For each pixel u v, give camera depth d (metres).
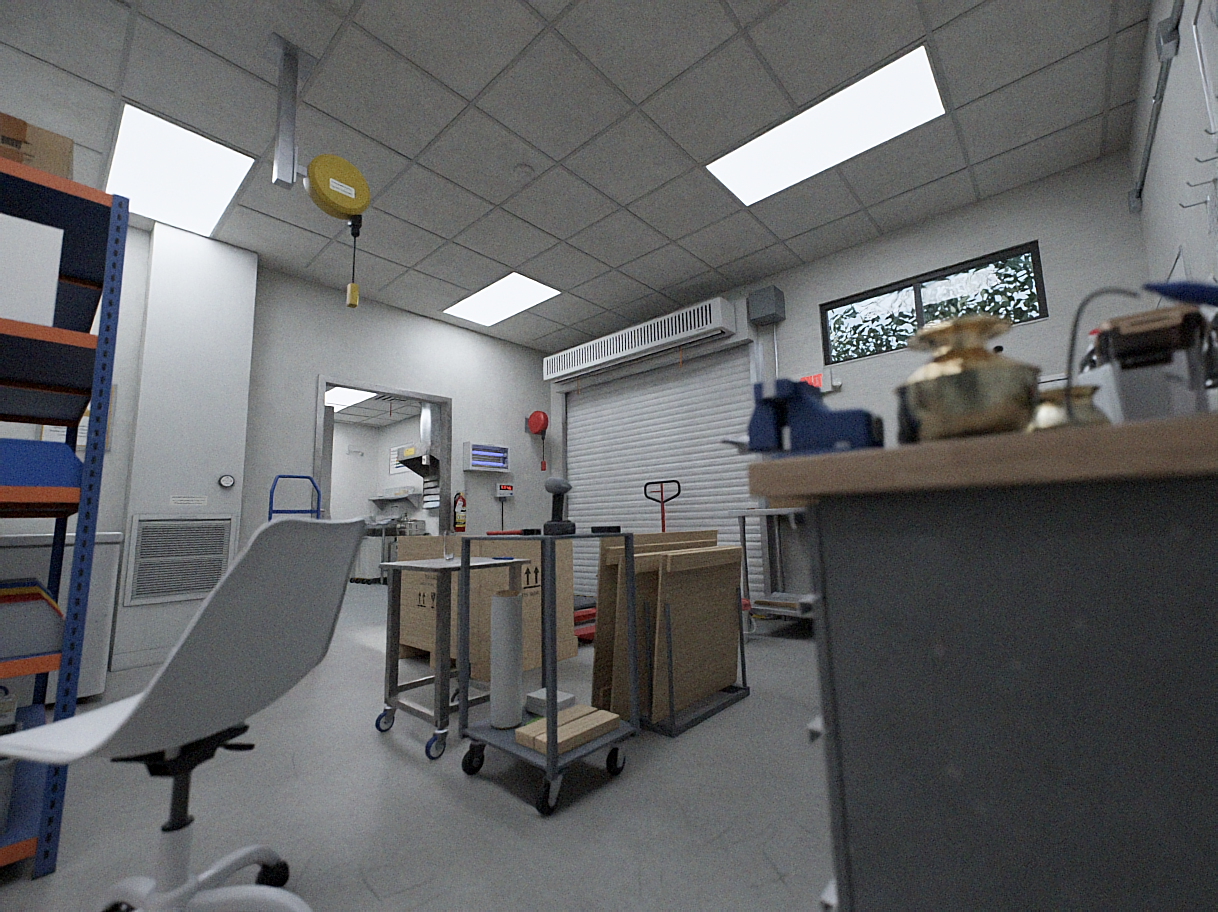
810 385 0.759
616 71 2.502
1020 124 2.924
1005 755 0.509
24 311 1.401
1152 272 2.937
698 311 4.539
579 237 3.927
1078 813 0.473
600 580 2.106
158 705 0.849
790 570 4.274
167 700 0.857
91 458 1.430
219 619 0.893
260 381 4.145
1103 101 2.785
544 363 5.904
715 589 2.368
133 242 3.666
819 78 2.575
